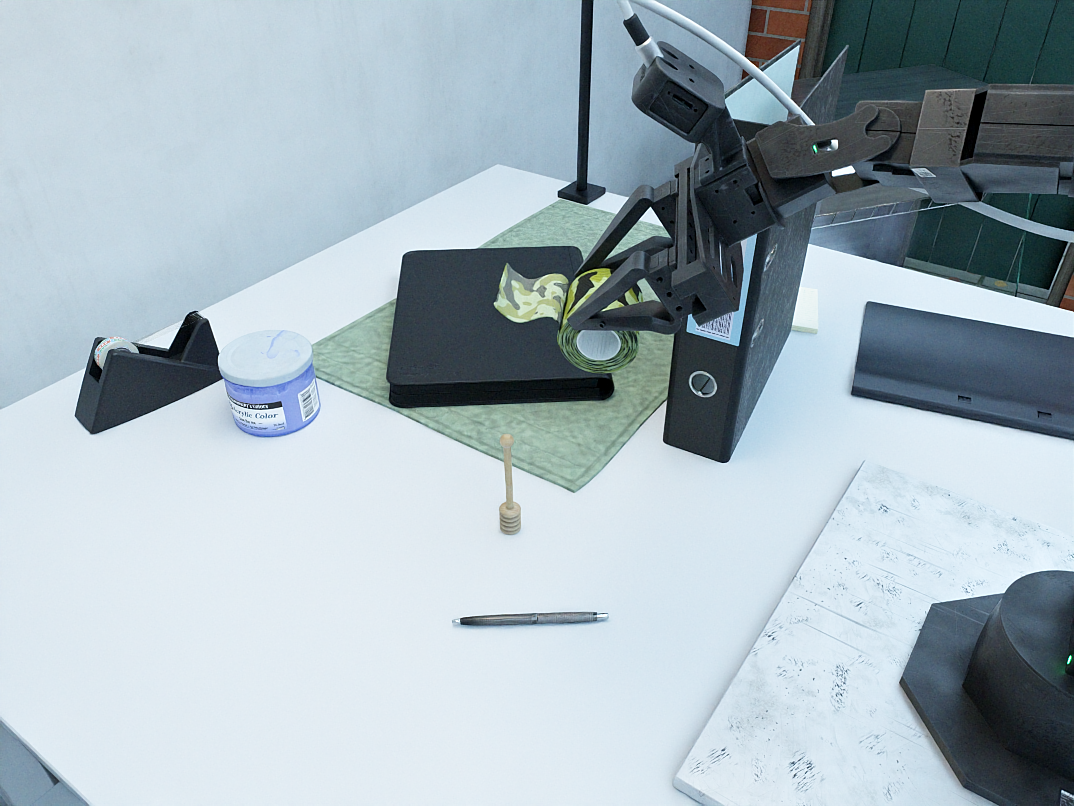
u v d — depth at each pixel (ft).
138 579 2.448
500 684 2.161
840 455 2.894
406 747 2.020
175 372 3.104
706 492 2.744
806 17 8.273
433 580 2.443
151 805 1.906
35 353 3.419
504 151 5.715
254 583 2.435
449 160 5.250
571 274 3.701
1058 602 1.973
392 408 3.100
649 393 3.166
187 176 3.739
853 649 2.194
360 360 3.350
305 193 4.349
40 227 3.271
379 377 3.254
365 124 4.547
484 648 2.251
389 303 3.716
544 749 2.015
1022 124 1.361
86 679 2.175
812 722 2.024
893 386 3.157
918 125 1.481
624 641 2.268
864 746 1.973
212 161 3.822
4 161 3.084
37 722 2.075
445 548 2.545
